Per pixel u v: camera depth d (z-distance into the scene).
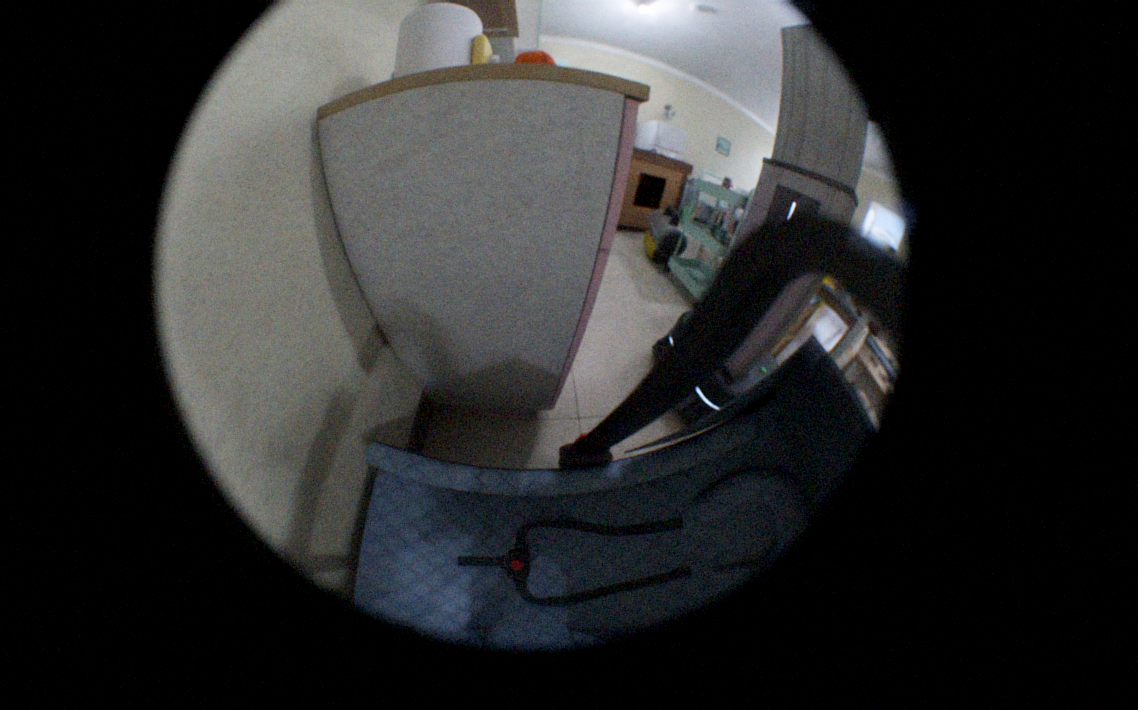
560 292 0.281
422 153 0.177
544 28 1.541
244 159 0.060
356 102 0.131
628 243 1.773
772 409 0.144
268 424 0.079
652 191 2.193
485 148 0.179
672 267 1.244
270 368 0.106
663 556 0.099
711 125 2.291
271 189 0.105
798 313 0.250
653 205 2.261
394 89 0.132
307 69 0.080
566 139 0.174
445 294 0.284
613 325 0.927
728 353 0.082
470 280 0.270
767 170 0.277
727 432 0.164
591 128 0.166
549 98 0.151
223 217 0.053
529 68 0.133
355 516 0.130
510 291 0.280
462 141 0.173
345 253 0.248
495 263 0.255
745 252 0.056
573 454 0.225
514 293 0.282
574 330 0.326
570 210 0.217
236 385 0.057
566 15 1.213
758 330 0.333
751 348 0.346
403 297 0.289
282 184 0.118
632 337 0.866
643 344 0.830
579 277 0.267
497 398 0.486
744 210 0.661
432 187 0.199
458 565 0.123
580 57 1.956
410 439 0.386
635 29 1.209
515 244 0.240
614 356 0.779
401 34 0.121
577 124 0.165
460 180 0.197
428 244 0.238
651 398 0.108
